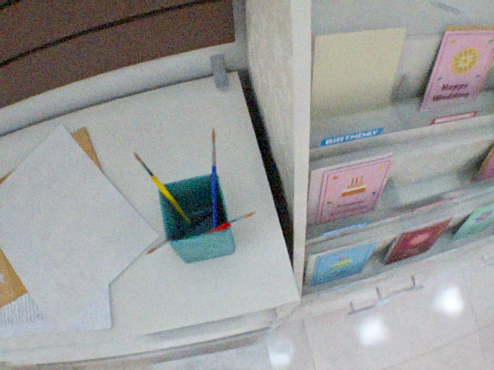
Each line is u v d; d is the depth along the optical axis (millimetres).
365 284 939
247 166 596
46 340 498
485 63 529
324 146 583
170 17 503
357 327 1598
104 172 596
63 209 567
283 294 526
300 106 398
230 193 580
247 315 783
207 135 616
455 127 625
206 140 613
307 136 434
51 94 593
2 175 598
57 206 568
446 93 577
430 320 1595
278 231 559
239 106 636
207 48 607
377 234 769
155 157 604
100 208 568
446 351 1537
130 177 592
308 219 716
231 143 611
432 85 554
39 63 499
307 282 862
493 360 1501
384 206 748
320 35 440
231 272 538
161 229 561
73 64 527
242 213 569
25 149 616
